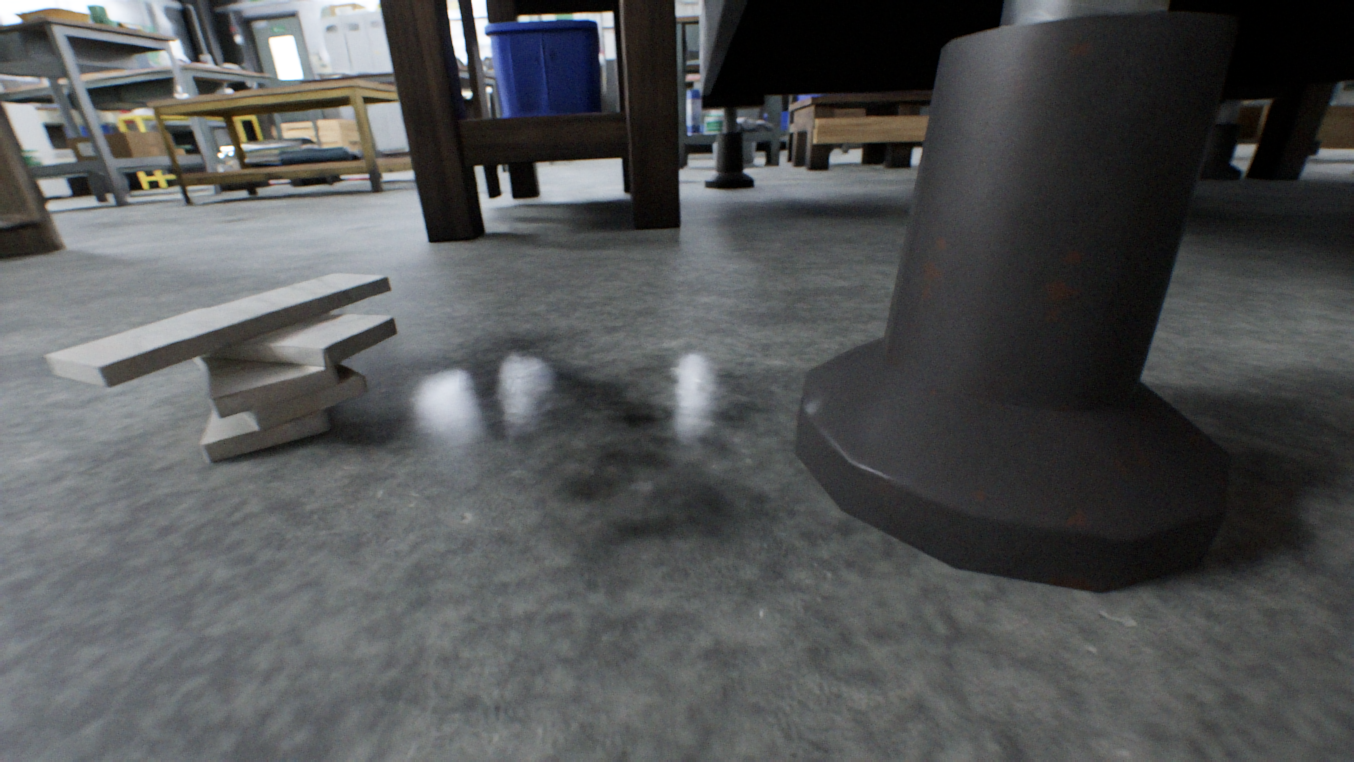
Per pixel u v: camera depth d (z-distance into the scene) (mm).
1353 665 113
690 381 276
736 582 149
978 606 137
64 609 146
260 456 223
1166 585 139
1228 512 164
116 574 159
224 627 140
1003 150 136
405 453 221
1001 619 133
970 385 159
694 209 996
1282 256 499
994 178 140
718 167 1436
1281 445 198
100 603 148
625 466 205
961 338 158
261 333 255
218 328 236
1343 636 121
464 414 252
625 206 1097
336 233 922
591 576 154
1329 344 289
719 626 136
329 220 1144
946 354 162
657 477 198
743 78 1388
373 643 134
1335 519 158
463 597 148
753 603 142
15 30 2112
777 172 2067
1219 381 251
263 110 2310
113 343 223
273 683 124
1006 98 132
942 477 150
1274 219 715
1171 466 142
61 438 246
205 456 225
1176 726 105
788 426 229
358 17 6095
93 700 120
